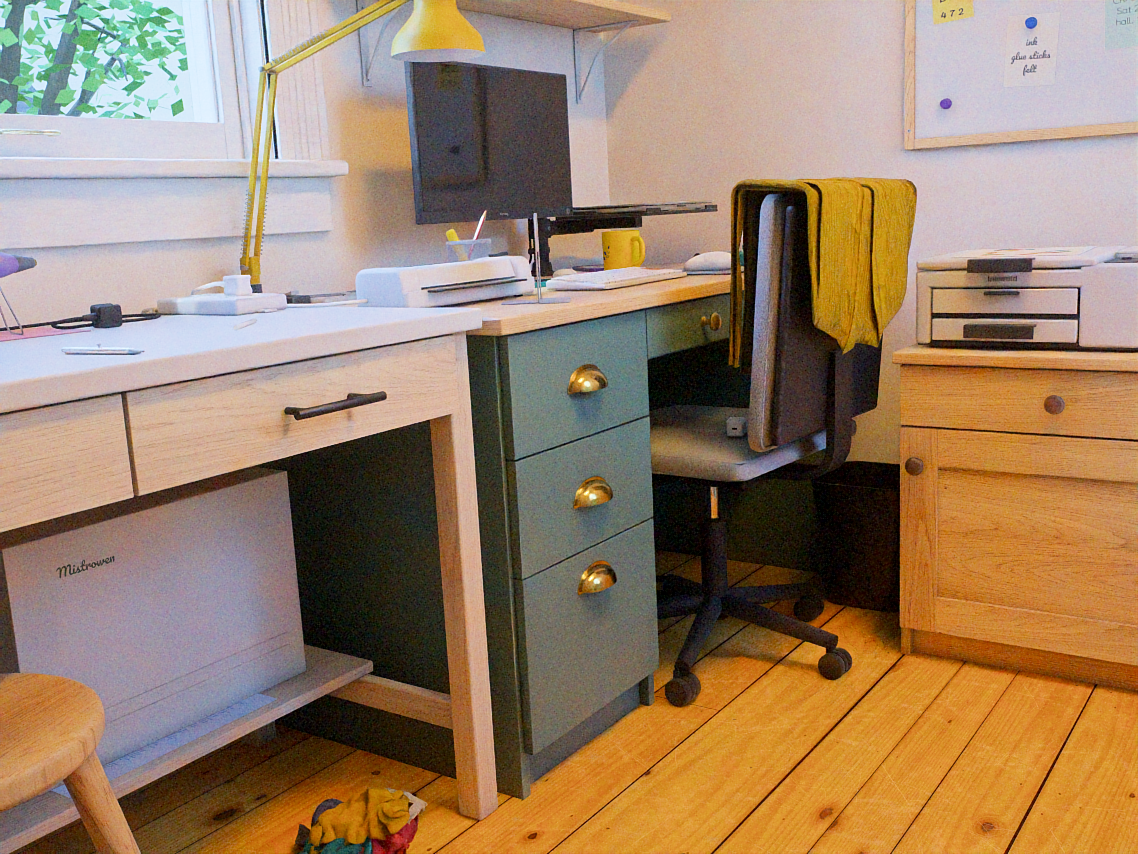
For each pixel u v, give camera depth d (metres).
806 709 2.019
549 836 1.651
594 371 1.782
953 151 2.462
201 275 1.941
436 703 1.723
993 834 1.597
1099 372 1.926
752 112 2.704
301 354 1.317
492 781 1.717
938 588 2.162
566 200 2.483
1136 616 1.971
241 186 1.976
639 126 2.881
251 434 1.279
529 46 2.650
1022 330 2.005
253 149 1.874
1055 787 1.714
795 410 1.940
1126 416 1.915
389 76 2.281
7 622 1.407
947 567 2.144
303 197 2.093
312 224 2.115
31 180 1.666
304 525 1.928
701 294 2.063
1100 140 2.298
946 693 2.055
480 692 1.679
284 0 2.026
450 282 1.824
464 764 1.697
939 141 2.459
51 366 1.131
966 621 2.134
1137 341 1.930
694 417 2.347
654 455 2.040
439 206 2.145
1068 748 1.831
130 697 1.544
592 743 1.932
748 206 1.891
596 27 2.747
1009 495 2.055
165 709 1.592
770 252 1.847
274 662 1.750
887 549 2.427
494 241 2.588
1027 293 2.015
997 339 2.057
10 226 1.644
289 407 1.314
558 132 2.443
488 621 1.730
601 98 2.909
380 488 1.809
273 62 1.836
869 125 2.554
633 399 1.914
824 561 2.524
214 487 1.657
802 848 1.587
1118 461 1.935
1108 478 1.949
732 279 1.915
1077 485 1.987
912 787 1.735
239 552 1.682
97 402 1.120
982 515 2.089
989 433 2.048
